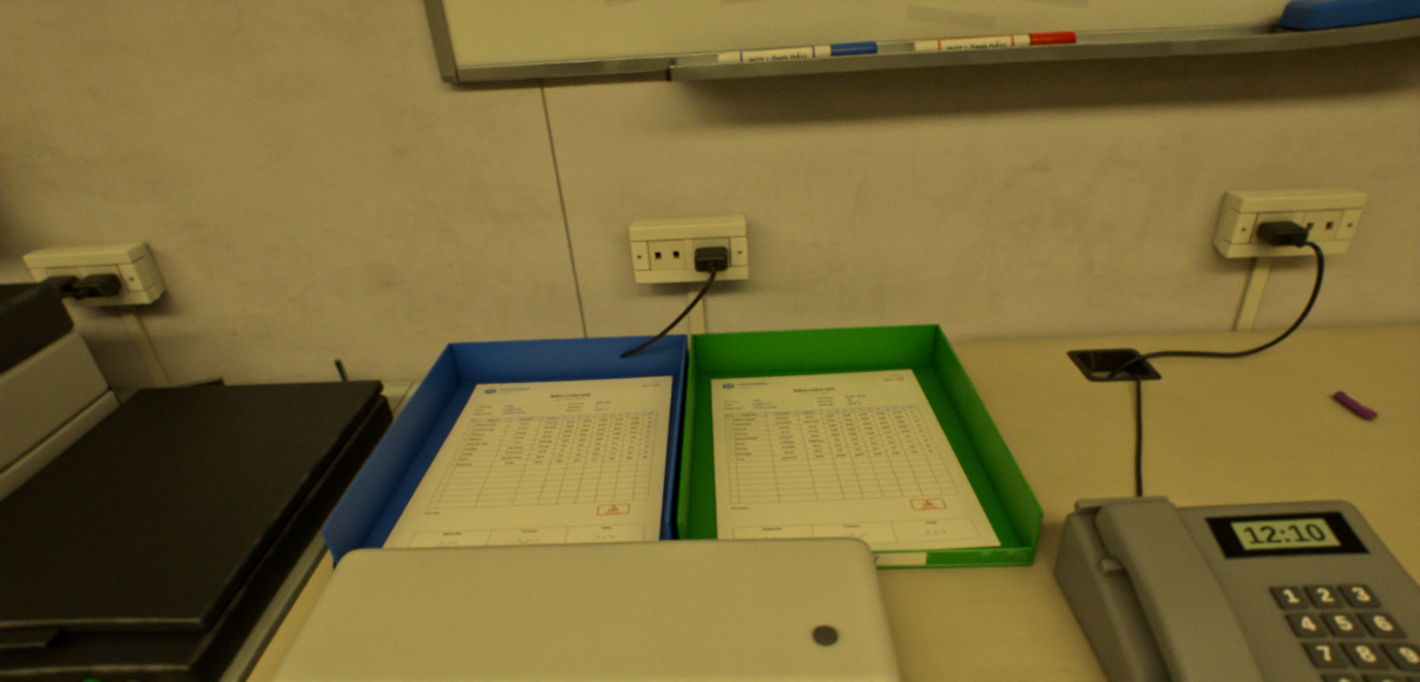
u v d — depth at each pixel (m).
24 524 0.704
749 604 0.514
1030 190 0.870
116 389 1.051
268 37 0.810
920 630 0.578
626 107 0.837
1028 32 0.775
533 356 0.918
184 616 0.593
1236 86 0.805
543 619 0.514
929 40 0.777
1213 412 0.798
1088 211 0.881
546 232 0.913
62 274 0.917
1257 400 0.812
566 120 0.846
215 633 0.606
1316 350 0.892
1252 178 0.855
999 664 0.548
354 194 0.897
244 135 0.865
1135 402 0.823
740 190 0.880
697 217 0.889
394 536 0.696
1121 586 0.531
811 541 0.564
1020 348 0.938
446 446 0.812
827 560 0.545
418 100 0.840
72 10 0.802
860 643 0.482
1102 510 0.549
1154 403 0.819
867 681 0.460
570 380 0.928
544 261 0.933
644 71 0.801
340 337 0.997
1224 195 0.866
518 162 0.871
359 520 0.686
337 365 0.977
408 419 0.793
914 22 0.774
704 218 0.885
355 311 0.976
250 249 0.937
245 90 0.839
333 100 0.842
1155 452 0.746
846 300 0.947
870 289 0.939
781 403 0.854
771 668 0.470
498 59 0.804
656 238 0.870
